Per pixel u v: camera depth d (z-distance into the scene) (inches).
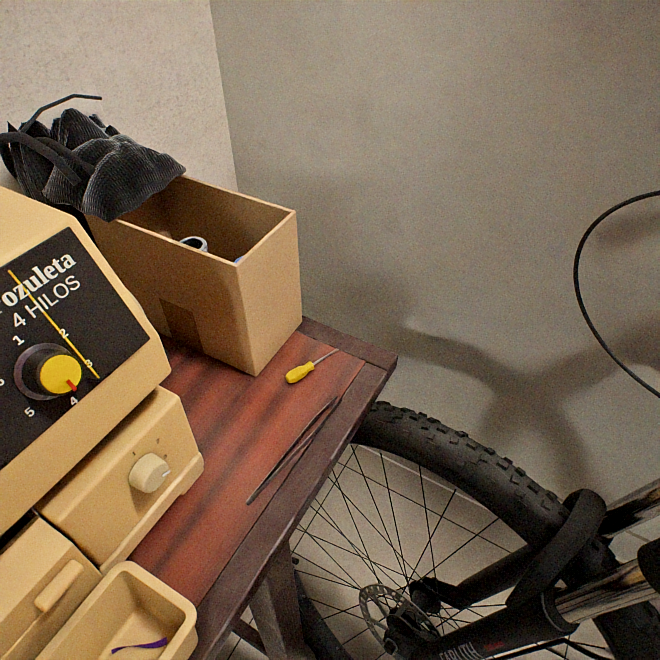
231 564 17.18
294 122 34.20
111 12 26.42
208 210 23.06
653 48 22.36
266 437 20.63
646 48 22.47
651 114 23.89
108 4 26.13
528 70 25.25
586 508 20.12
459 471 22.42
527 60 25.00
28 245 11.28
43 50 21.12
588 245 29.38
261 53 32.16
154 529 18.00
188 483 18.53
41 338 11.46
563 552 19.33
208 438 20.58
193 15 31.04
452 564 45.94
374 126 31.38
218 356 23.25
